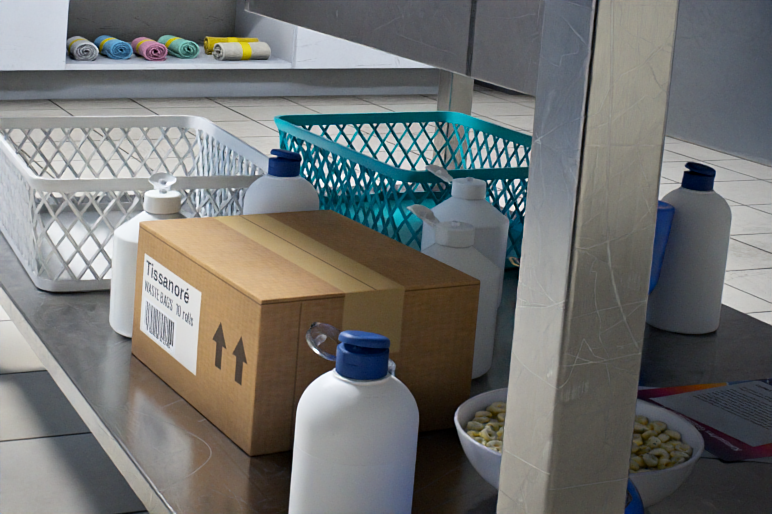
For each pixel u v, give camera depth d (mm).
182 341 1173
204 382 1136
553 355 541
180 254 1181
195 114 3692
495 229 1416
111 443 1096
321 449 829
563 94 538
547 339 545
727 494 1039
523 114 3940
